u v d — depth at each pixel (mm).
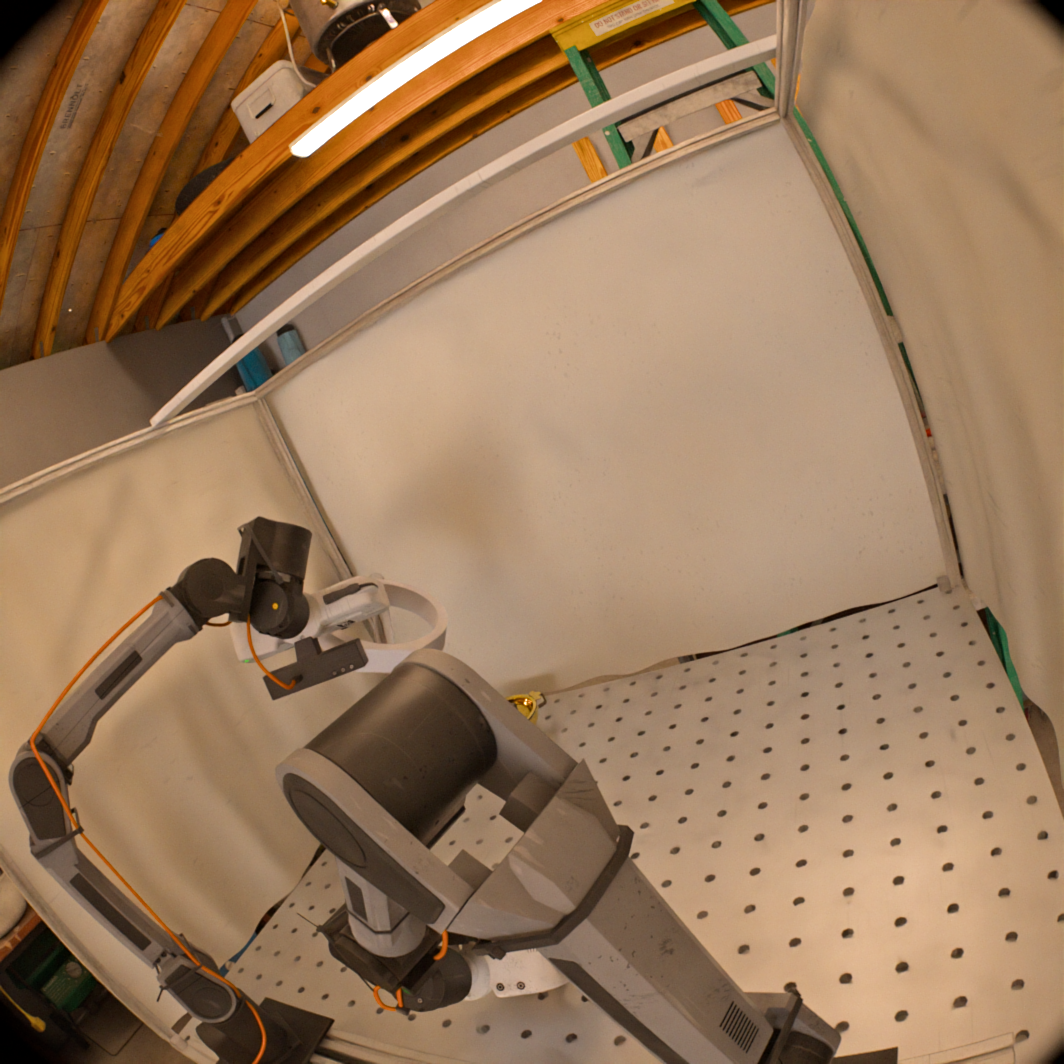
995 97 205
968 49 198
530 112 2899
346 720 236
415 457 1152
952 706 667
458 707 248
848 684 827
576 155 2931
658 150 2661
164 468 972
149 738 807
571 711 1135
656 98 571
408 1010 426
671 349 936
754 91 2512
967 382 538
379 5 1909
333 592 694
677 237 874
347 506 1236
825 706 810
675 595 1097
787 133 741
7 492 666
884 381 849
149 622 539
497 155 3048
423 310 1043
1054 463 360
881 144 463
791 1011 251
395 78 1951
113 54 1685
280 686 688
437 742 235
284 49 2369
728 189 822
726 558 1032
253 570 618
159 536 932
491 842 862
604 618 1144
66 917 569
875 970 413
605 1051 457
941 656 764
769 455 956
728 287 883
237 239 2906
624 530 1087
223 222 2856
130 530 884
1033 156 201
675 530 1043
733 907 571
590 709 1112
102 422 2873
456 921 209
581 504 1084
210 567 576
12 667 639
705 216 852
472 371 1060
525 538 1149
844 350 851
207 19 1949
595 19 1103
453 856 863
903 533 916
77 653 746
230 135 2640
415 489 1177
